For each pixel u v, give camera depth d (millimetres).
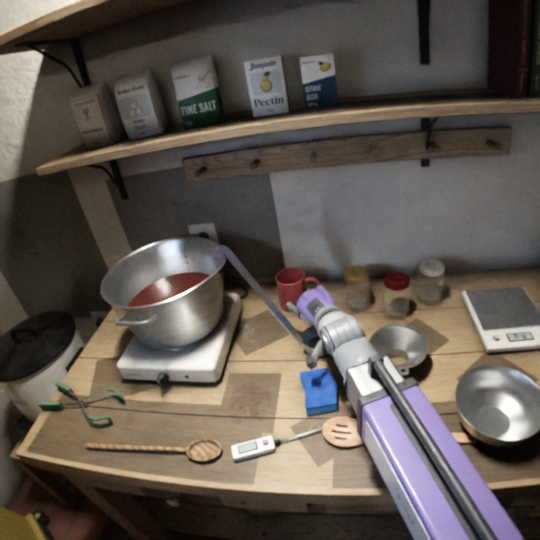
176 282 982
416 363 715
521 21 546
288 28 757
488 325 801
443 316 894
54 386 1108
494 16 637
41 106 923
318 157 902
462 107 617
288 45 778
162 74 848
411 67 766
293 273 1034
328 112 687
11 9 772
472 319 865
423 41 726
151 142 742
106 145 841
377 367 514
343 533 1064
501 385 657
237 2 736
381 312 955
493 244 982
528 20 542
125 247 1165
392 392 475
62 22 584
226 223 1067
